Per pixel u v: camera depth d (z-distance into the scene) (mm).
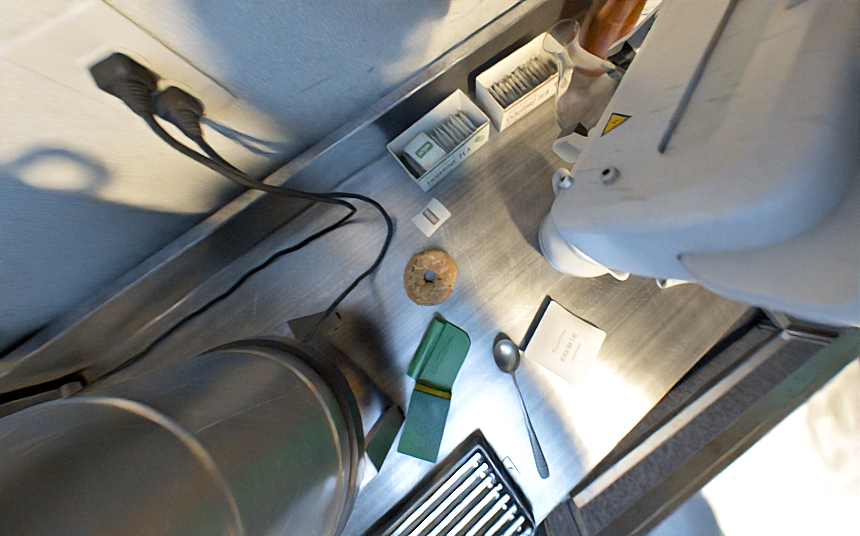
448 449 406
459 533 382
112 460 143
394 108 427
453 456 404
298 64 314
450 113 494
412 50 406
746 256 64
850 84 57
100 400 175
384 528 374
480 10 433
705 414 1200
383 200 491
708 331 440
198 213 385
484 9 437
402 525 365
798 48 67
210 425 187
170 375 219
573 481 397
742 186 60
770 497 415
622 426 412
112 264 359
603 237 90
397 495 394
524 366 430
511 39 487
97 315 364
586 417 414
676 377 426
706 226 64
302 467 219
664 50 113
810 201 55
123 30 204
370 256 469
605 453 404
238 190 399
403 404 419
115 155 268
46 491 122
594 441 407
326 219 484
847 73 57
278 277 462
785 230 58
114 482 137
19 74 193
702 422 1193
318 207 488
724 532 406
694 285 456
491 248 471
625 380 425
